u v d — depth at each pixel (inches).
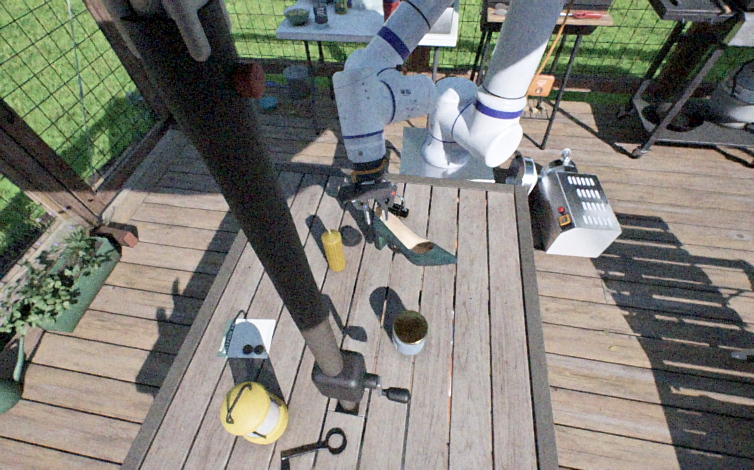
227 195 8.43
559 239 67.88
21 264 68.87
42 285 63.26
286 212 9.78
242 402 24.92
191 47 5.56
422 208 44.03
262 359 33.57
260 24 182.04
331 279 38.44
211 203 85.86
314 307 14.13
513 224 41.96
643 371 58.81
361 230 42.33
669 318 64.09
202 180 90.88
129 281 73.41
